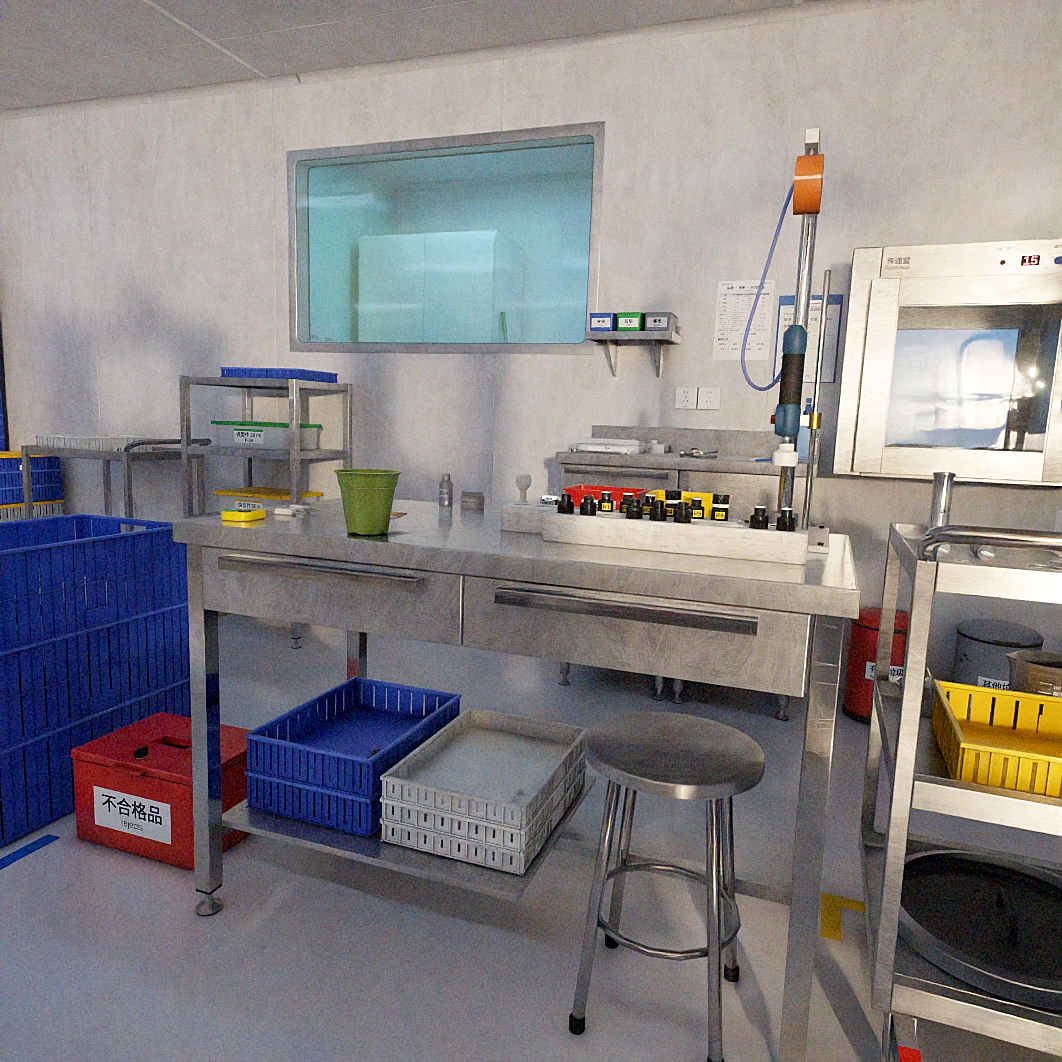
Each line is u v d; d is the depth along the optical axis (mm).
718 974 1226
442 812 1455
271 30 3125
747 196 2953
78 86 3767
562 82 3140
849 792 2212
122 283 4041
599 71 3085
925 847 1567
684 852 1868
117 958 1451
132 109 3880
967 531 990
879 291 2580
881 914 1157
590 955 1297
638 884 1733
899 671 2664
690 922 1609
